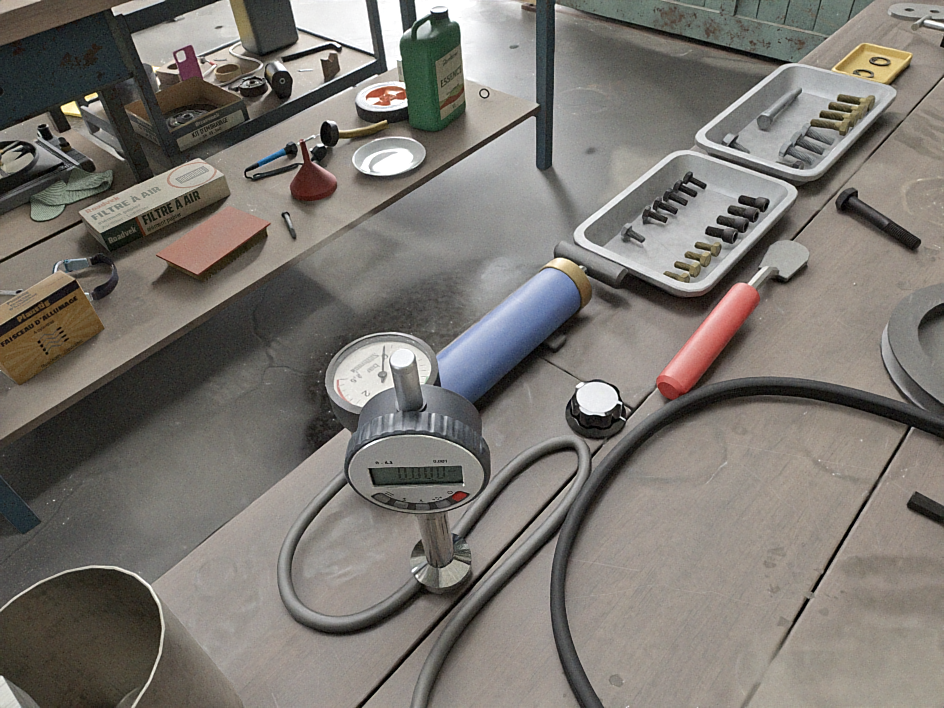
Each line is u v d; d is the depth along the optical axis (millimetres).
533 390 465
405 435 272
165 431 1612
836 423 432
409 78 1969
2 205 1975
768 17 2644
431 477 296
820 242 556
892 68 749
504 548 388
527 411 453
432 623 360
